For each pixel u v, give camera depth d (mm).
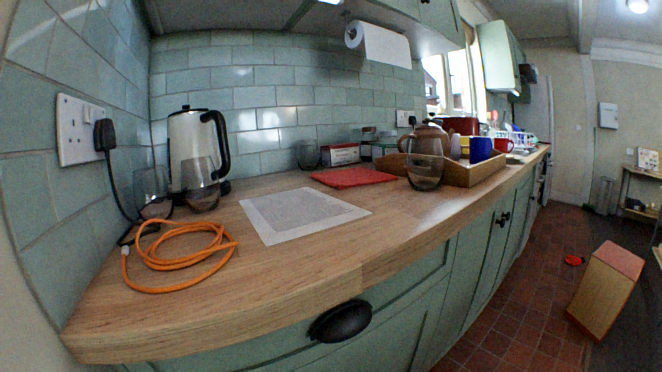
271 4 490
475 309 709
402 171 555
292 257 223
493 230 572
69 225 118
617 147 1149
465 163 655
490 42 1444
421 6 610
